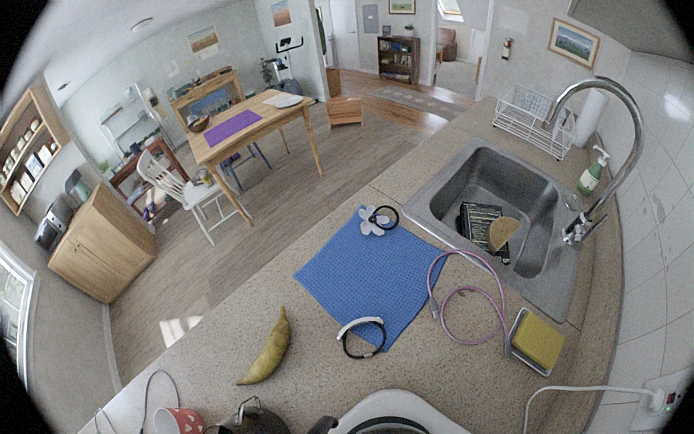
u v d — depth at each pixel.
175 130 2.864
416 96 3.045
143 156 0.985
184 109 2.796
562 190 0.447
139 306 1.165
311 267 0.387
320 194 1.792
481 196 0.667
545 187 0.494
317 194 1.796
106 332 0.887
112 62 1.269
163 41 1.782
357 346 0.294
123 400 0.163
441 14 4.228
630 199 0.238
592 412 0.085
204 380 0.248
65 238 0.604
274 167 2.116
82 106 1.167
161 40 1.744
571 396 0.138
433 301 0.317
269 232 1.583
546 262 0.331
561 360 0.208
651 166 0.161
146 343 0.967
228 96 3.313
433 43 2.738
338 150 2.187
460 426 0.172
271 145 2.422
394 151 2.096
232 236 1.588
